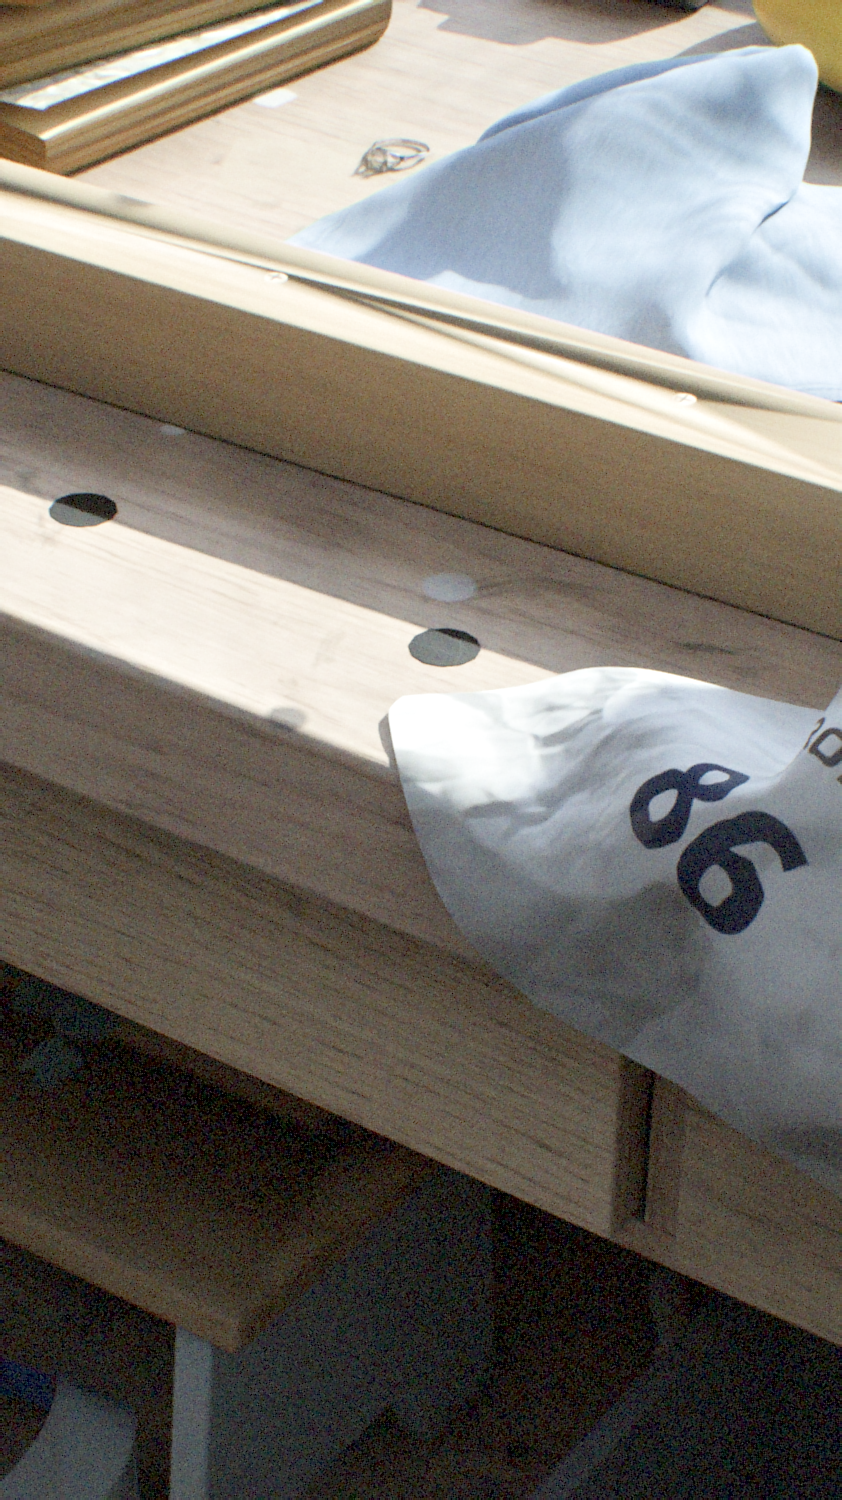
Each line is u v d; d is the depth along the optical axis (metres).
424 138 1.208
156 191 1.169
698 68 1.127
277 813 0.925
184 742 0.933
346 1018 1.033
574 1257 1.696
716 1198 0.979
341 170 1.185
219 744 0.926
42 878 1.083
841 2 1.196
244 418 1.022
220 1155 1.427
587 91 1.151
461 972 0.996
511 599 0.963
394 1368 1.530
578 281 1.091
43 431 1.035
